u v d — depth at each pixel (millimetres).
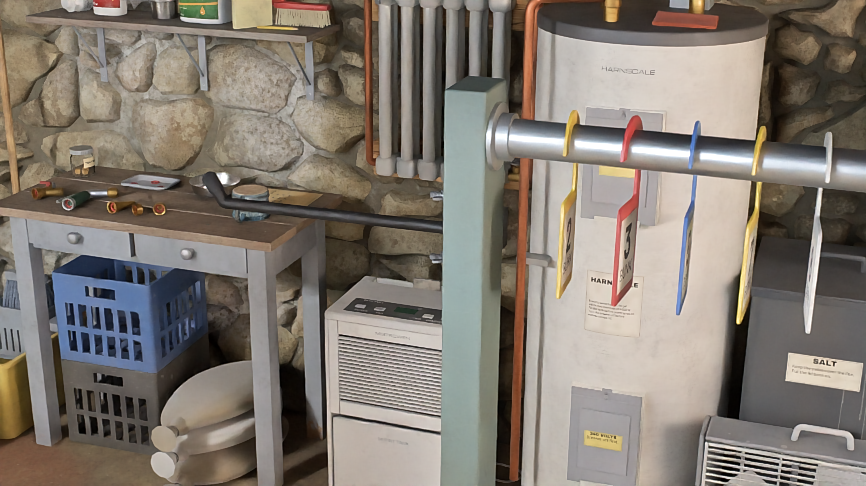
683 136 975
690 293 2649
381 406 3162
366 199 3566
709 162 962
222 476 3393
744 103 2568
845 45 2973
